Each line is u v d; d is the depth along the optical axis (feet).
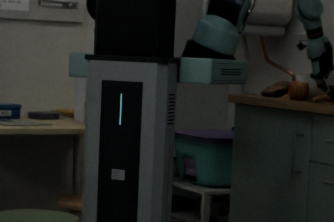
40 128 10.831
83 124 11.742
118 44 8.740
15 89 13.068
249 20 12.691
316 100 9.745
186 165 13.174
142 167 8.626
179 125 14.459
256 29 12.791
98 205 8.856
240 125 11.039
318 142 9.621
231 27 9.050
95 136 8.842
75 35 13.454
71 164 13.603
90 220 8.913
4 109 11.986
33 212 10.235
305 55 12.956
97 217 8.867
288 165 10.118
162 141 8.589
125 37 8.703
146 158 8.602
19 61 13.061
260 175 10.630
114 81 8.711
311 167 9.729
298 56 13.111
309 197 9.756
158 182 8.610
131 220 8.698
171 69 8.616
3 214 10.003
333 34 12.369
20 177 13.221
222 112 14.833
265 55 13.235
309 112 9.792
